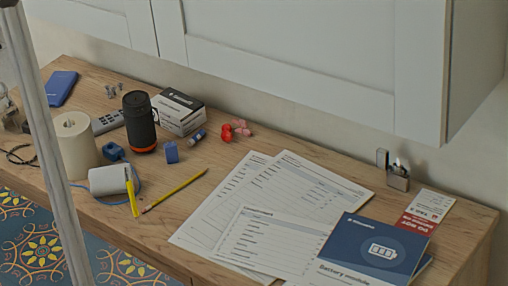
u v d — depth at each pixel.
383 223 1.415
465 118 1.220
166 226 1.538
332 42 1.238
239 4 1.338
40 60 2.306
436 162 1.484
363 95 1.235
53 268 1.436
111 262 1.421
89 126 1.668
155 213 1.574
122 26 1.580
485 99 1.347
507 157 1.372
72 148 1.661
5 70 3.756
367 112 1.246
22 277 1.433
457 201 1.448
